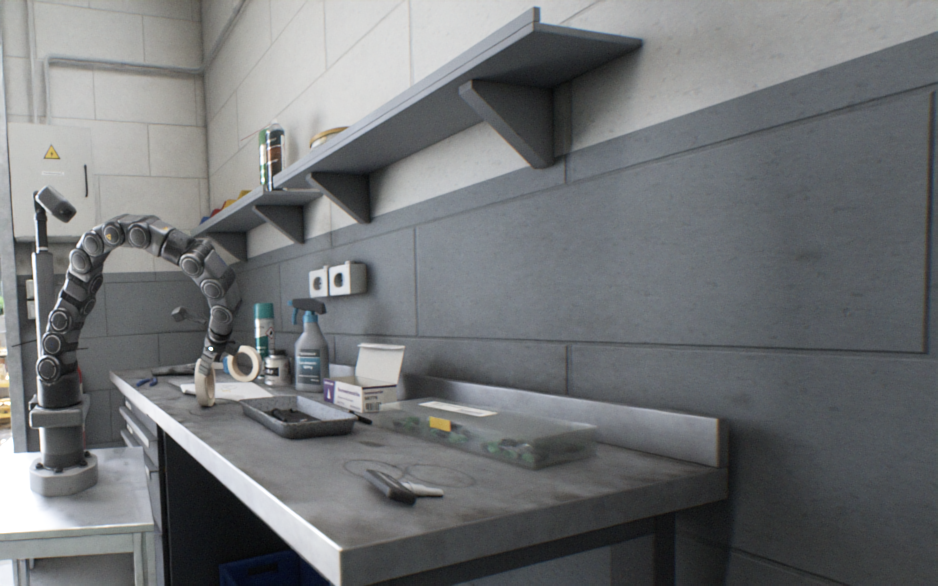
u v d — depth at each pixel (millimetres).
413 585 388
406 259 853
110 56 1717
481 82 562
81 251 750
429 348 814
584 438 555
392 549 344
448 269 766
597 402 539
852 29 375
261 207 1149
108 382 1754
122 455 1034
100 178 1721
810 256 403
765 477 436
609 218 544
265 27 1316
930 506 354
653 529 467
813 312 403
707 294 467
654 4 494
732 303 450
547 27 467
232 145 1588
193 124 1811
